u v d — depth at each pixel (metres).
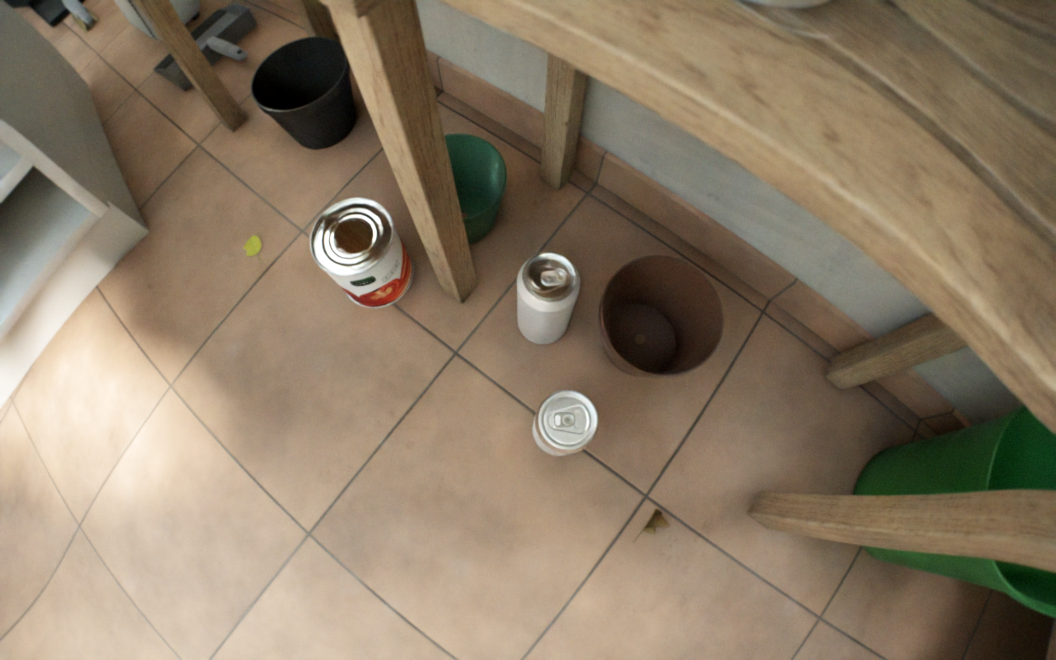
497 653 0.522
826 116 0.139
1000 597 0.496
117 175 0.709
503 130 0.734
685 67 0.144
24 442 0.593
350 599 0.542
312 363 0.631
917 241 0.126
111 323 0.653
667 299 0.612
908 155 0.135
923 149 0.136
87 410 0.612
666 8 0.153
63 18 0.930
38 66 0.556
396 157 0.356
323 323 0.647
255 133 0.748
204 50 0.766
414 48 0.265
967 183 0.132
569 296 0.492
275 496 0.579
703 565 0.547
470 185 0.693
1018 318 0.117
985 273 0.122
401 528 0.568
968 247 0.125
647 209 0.673
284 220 0.696
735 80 0.143
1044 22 0.163
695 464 0.584
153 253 0.687
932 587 0.512
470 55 0.649
